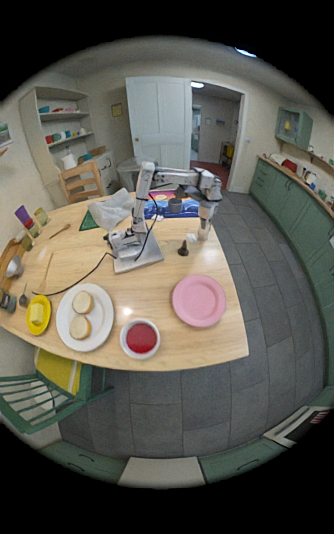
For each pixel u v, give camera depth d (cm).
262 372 65.5
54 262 43.2
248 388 60.1
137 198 26.5
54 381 37.4
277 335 81.2
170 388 70.1
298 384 42.2
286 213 131.3
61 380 38.8
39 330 26.6
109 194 159.0
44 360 43.4
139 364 25.0
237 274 121.4
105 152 137.9
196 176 24.2
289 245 139.3
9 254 48.5
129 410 58.2
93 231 51.3
